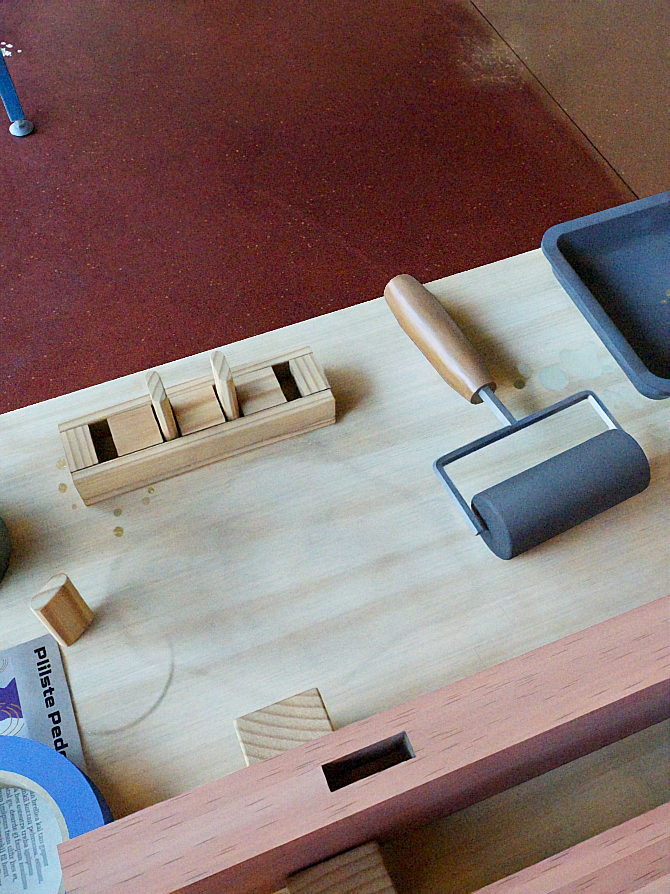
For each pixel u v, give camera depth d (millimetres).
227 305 1481
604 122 1733
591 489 443
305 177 1653
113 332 1451
